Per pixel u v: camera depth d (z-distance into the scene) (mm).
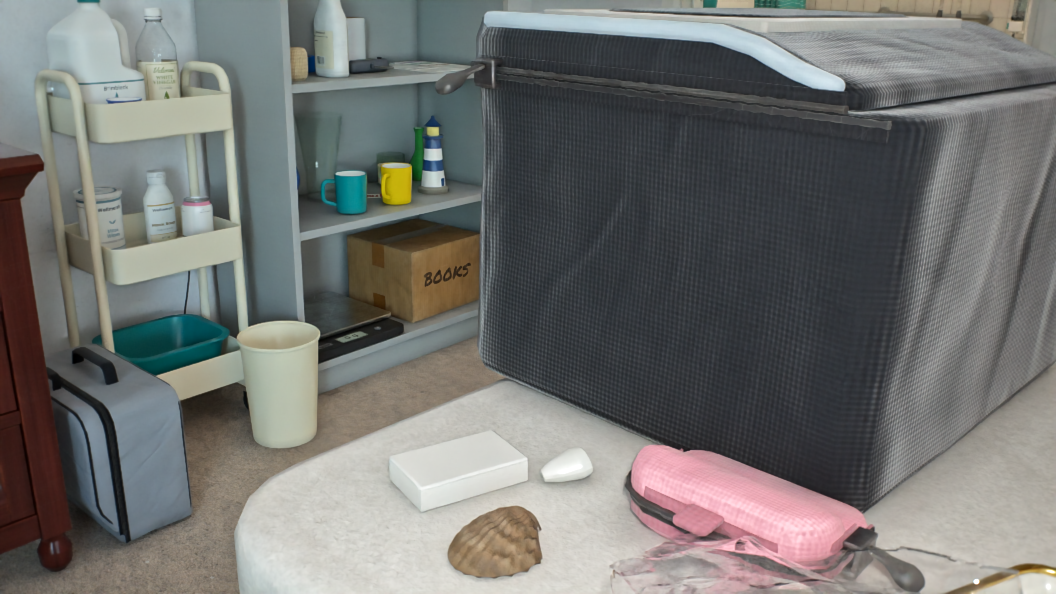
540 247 518
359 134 2595
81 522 1726
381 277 2557
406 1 2614
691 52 416
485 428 505
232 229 1991
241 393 2284
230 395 2272
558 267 511
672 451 412
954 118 380
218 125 1909
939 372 441
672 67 425
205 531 1709
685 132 429
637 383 485
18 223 1392
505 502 433
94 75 1797
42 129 1844
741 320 433
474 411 526
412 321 2520
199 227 2005
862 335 390
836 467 411
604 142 468
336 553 393
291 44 2361
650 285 467
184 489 1722
